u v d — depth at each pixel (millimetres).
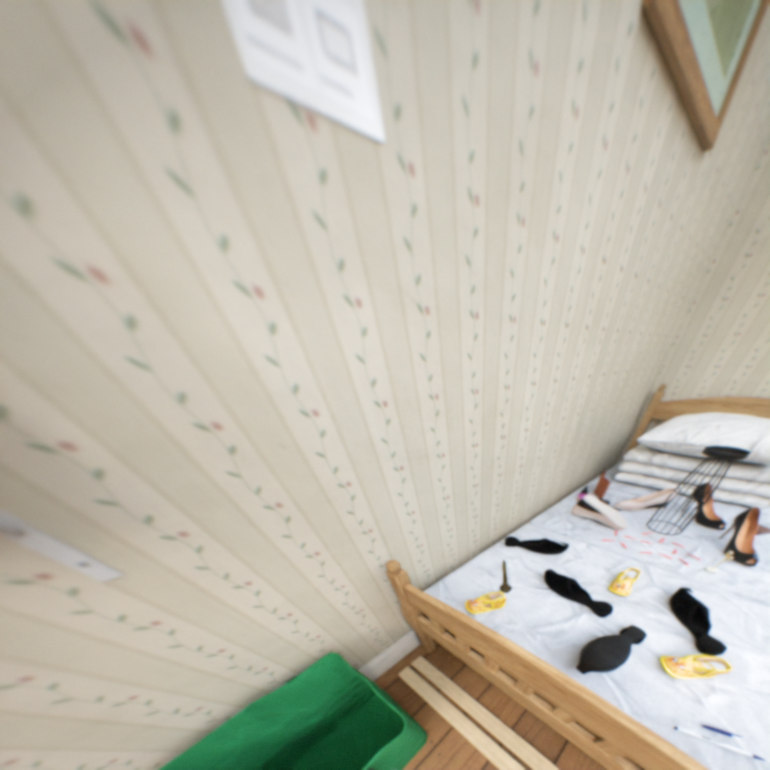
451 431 587
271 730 617
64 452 251
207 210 235
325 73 238
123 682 395
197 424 303
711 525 1007
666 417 1487
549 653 606
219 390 301
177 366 270
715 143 691
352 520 529
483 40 297
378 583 699
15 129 172
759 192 949
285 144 245
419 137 303
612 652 546
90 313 223
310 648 649
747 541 873
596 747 524
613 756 503
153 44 186
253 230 258
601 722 420
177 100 201
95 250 210
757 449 970
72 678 349
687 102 539
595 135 450
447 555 878
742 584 775
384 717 873
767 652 597
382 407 446
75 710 371
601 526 1049
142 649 389
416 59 271
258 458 362
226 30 200
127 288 228
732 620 670
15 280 196
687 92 519
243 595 454
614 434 1457
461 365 511
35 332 211
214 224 241
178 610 395
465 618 533
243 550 413
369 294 350
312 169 263
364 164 285
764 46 622
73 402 240
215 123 216
